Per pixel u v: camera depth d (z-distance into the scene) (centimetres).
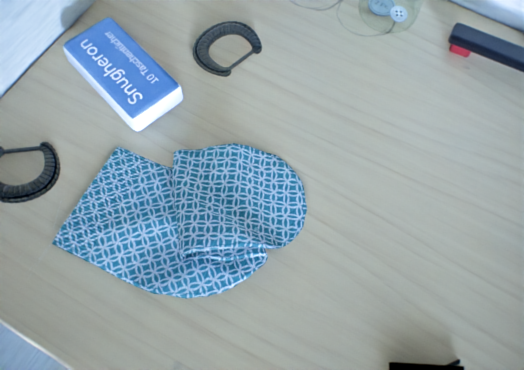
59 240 42.9
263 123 48.2
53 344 39.7
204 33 52.1
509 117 49.1
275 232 43.3
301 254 43.1
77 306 40.9
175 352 39.6
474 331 40.7
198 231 41.5
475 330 40.8
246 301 41.4
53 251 42.7
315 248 43.3
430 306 41.5
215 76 50.3
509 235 44.1
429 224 44.4
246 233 41.5
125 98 46.1
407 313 41.2
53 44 51.6
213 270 41.8
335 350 39.9
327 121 48.5
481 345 40.3
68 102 48.8
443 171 46.5
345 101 49.4
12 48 47.6
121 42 48.7
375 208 44.9
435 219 44.6
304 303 41.4
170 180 45.4
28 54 49.8
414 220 44.5
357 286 42.0
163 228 43.4
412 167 46.6
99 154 46.6
